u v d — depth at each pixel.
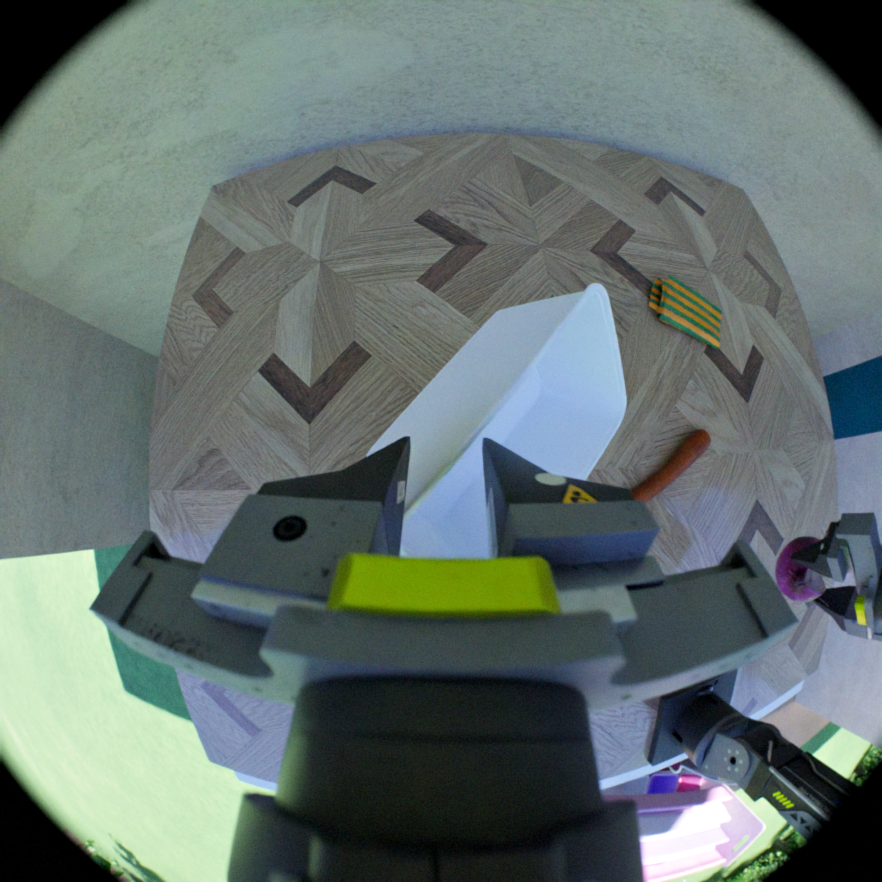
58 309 0.616
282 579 0.057
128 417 1.046
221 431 0.368
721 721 0.224
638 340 0.368
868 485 0.798
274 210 0.414
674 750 0.275
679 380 0.360
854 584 0.795
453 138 0.425
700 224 0.395
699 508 0.338
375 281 0.387
